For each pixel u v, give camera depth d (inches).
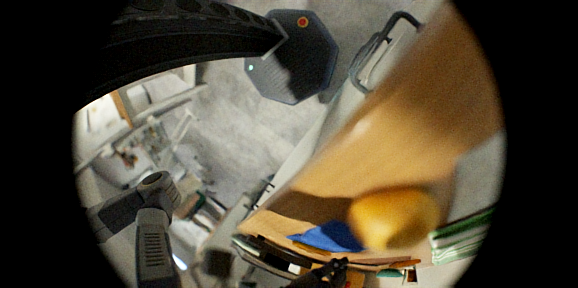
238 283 36.34
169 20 4.03
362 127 2.38
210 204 185.08
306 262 16.03
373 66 8.36
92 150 35.07
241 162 68.43
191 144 90.46
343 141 2.80
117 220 3.95
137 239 2.85
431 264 5.66
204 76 43.05
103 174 51.41
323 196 4.23
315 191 4.23
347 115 8.23
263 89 26.53
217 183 117.92
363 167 2.90
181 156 134.82
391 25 3.55
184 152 115.90
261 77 24.96
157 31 4.02
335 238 6.40
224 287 2.45
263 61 22.63
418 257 5.16
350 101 9.89
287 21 16.43
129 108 18.84
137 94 72.89
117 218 4.00
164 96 69.28
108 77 2.97
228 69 37.31
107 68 2.52
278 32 16.36
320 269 5.19
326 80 20.77
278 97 26.36
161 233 4.24
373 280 12.16
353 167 3.02
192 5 5.08
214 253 2.80
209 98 49.34
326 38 16.32
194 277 2.13
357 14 16.98
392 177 2.68
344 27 19.91
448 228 2.26
